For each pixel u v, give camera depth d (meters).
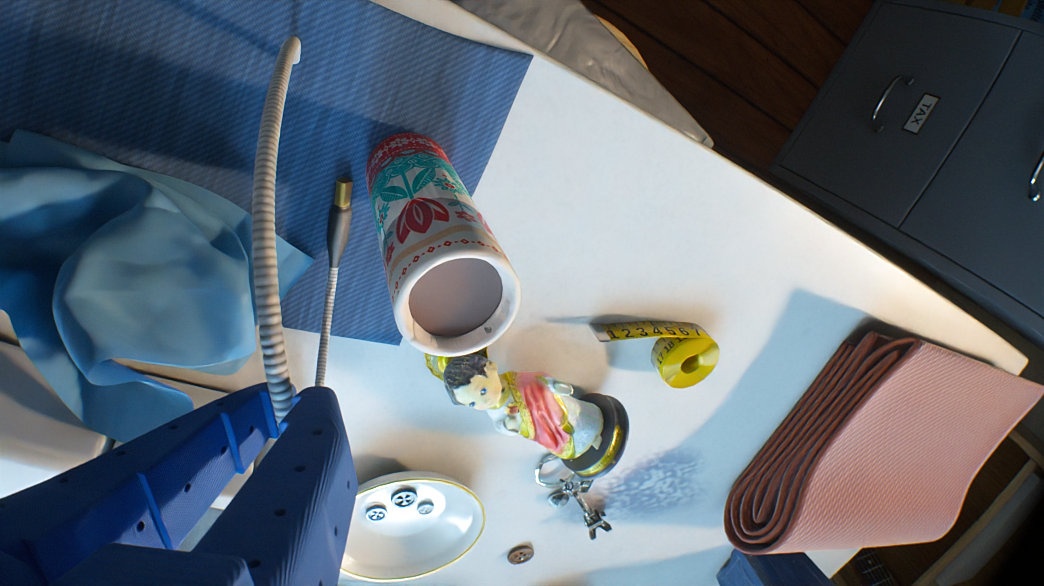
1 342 0.242
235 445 0.102
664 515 0.448
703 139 0.626
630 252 0.314
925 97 0.950
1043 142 0.737
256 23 0.218
